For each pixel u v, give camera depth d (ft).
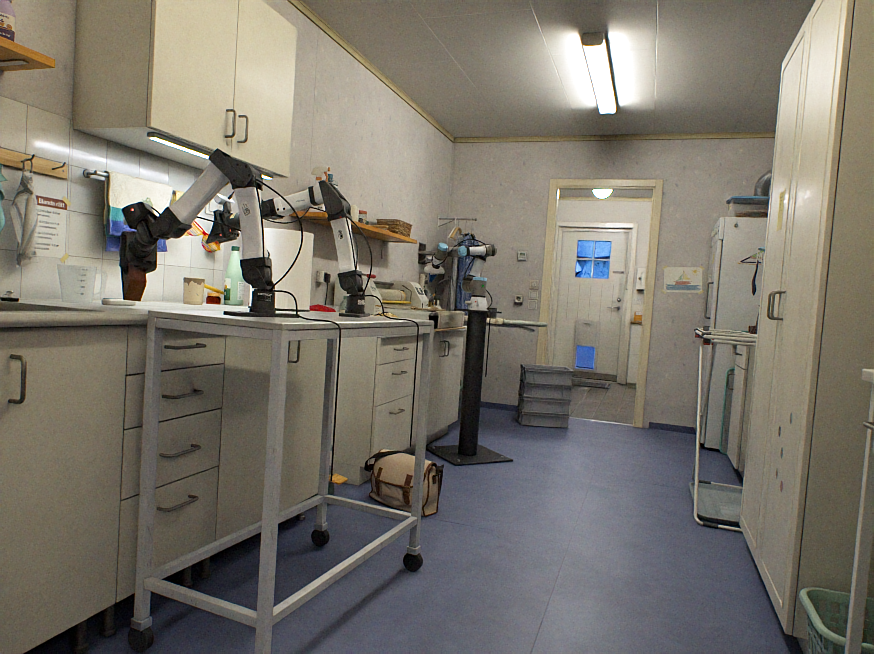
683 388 17.154
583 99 14.764
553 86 14.025
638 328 25.974
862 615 4.659
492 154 18.751
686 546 8.799
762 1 9.643
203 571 6.891
